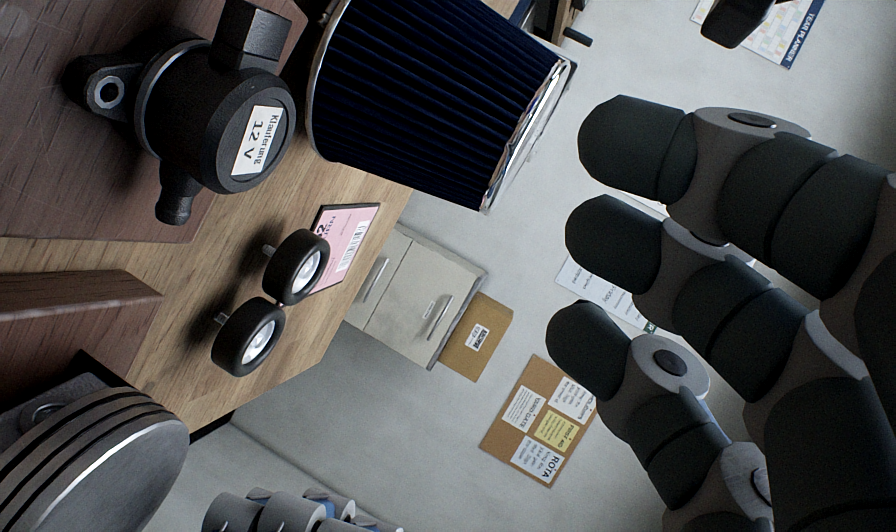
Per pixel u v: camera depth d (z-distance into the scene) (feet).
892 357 0.182
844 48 7.958
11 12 0.377
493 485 8.727
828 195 0.253
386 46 0.848
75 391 0.610
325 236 1.583
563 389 8.556
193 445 8.229
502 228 8.737
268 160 0.599
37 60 0.419
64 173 0.507
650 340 0.470
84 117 0.496
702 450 0.374
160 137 0.510
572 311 0.495
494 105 0.857
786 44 8.076
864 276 0.236
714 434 0.381
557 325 0.495
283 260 1.142
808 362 0.297
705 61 8.282
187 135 0.489
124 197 0.606
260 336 1.176
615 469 8.445
